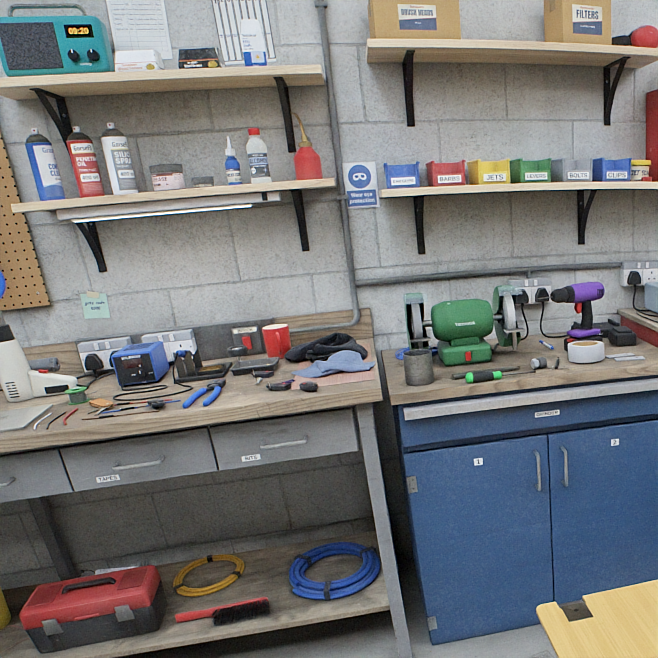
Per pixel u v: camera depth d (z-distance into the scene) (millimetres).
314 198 1905
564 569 2091
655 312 2285
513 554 2009
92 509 2050
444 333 1889
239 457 1572
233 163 1714
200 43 1644
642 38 1846
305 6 1687
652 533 2144
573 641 1420
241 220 1863
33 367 1697
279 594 1975
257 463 1592
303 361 1845
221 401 1515
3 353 1543
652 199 2237
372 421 1646
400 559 2498
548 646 2046
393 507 2403
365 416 1635
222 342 1922
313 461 2238
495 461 1865
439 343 1984
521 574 2048
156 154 1719
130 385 1697
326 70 1755
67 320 1810
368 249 2018
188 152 1744
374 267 2046
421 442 1773
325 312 2040
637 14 1965
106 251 1774
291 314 2022
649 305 2284
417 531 1876
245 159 1800
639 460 2015
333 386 1594
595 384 1866
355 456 2280
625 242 2272
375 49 1634
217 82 1610
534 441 1878
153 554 2179
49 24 1425
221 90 1708
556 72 1969
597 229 2222
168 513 2141
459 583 1991
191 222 1820
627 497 2056
